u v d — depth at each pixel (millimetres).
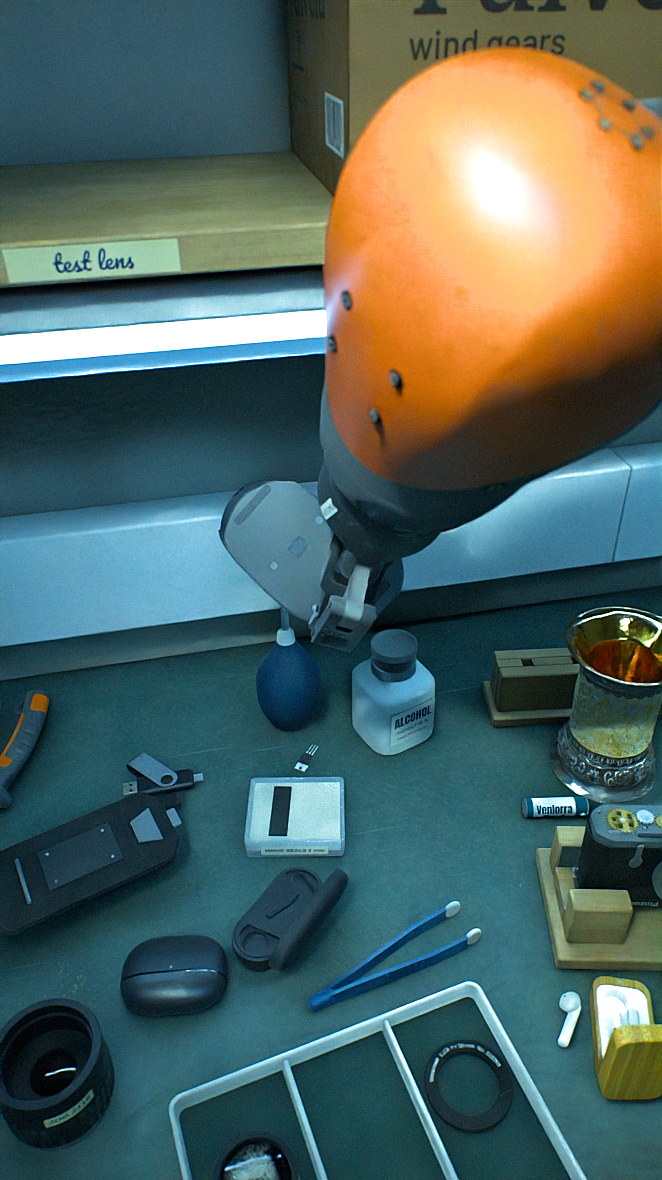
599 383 258
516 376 248
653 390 281
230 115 591
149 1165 474
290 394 716
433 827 662
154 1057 522
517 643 847
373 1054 516
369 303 268
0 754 734
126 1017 543
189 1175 463
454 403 266
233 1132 482
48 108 567
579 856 575
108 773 714
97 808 684
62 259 400
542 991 552
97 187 503
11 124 568
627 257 232
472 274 234
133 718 768
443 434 284
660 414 804
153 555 721
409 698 695
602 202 227
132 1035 534
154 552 720
